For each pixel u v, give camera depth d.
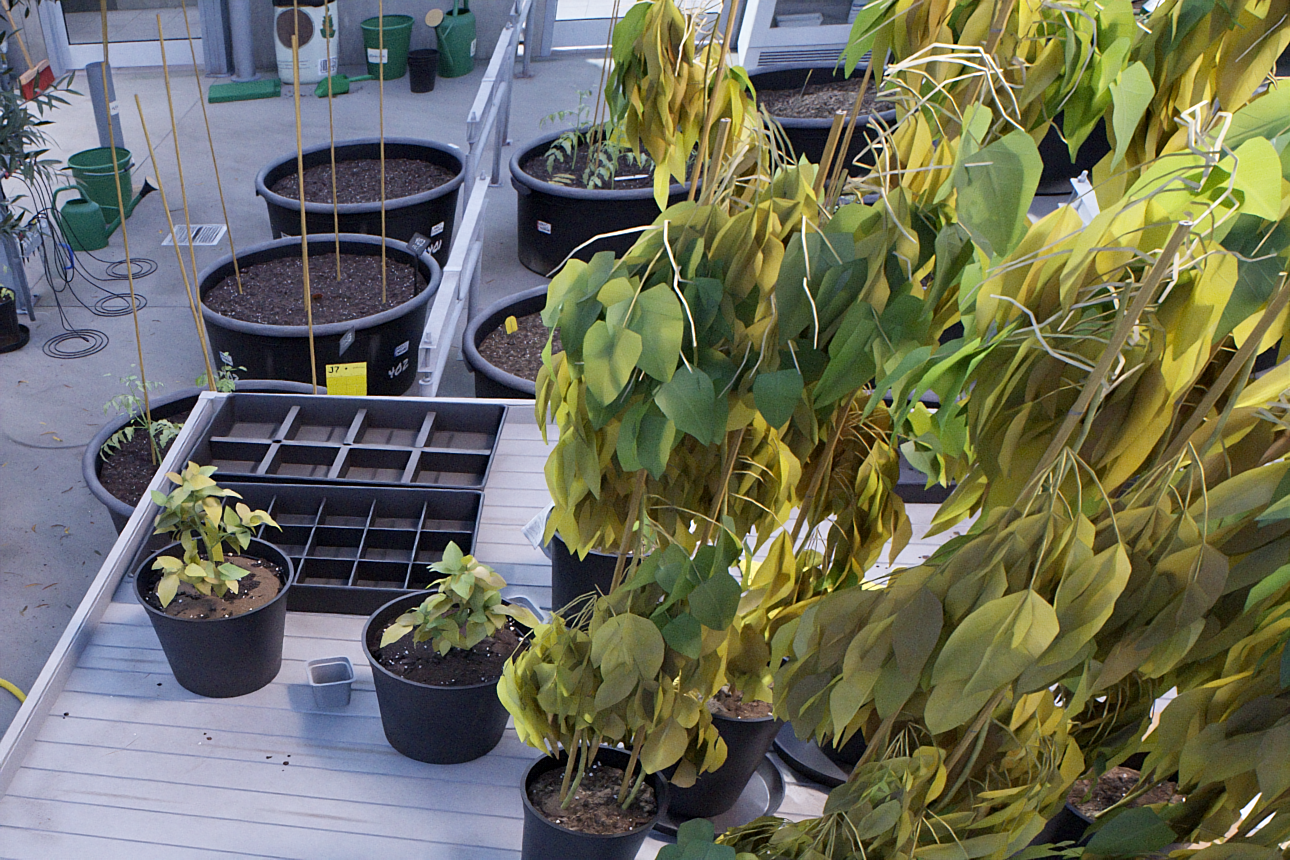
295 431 2.198
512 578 1.842
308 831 1.514
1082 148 4.149
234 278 3.758
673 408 0.723
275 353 3.467
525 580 1.835
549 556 1.768
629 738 1.200
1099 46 0.780
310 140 5.545
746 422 0.800
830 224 0.646
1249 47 0.800
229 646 1.593
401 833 1.492
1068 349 0.603
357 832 1.501
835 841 0.887
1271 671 0.716
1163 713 0.792
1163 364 0.621
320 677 1.680
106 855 1.515
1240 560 0.621
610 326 0.686
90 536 3.345
